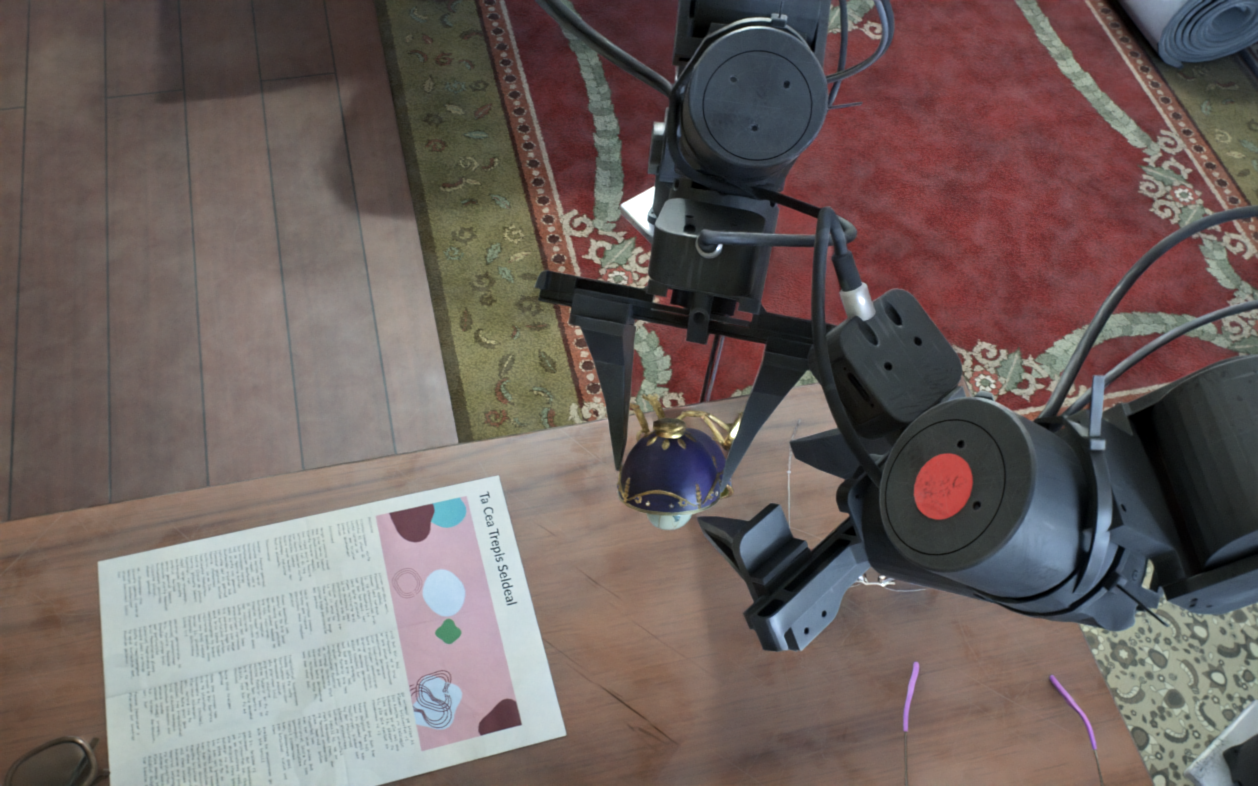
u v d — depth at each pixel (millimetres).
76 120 2008
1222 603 412
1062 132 2152
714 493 601
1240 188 2105
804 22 582
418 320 1830
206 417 1710
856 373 463
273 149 2003
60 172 1943
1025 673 865
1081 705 854
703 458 598
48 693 808
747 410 599
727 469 608
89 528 876
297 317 1818
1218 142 2167
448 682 831
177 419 1705
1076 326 1908
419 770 797
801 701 842
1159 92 2230
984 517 388
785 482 939
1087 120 2174
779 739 826
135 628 837
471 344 1806
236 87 2076
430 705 821
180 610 846
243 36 2148
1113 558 409
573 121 2082
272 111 2051
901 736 833
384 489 911
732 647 860
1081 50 2281
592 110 2100
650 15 2250
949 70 2223
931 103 2170
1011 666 867
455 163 2008
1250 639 1199
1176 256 2006
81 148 1974
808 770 815
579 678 839
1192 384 410
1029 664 869
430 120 2059
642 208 1071
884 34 739
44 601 843
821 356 451
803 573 503
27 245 1857
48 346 1758
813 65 521
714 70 520
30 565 857
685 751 816
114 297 1814
